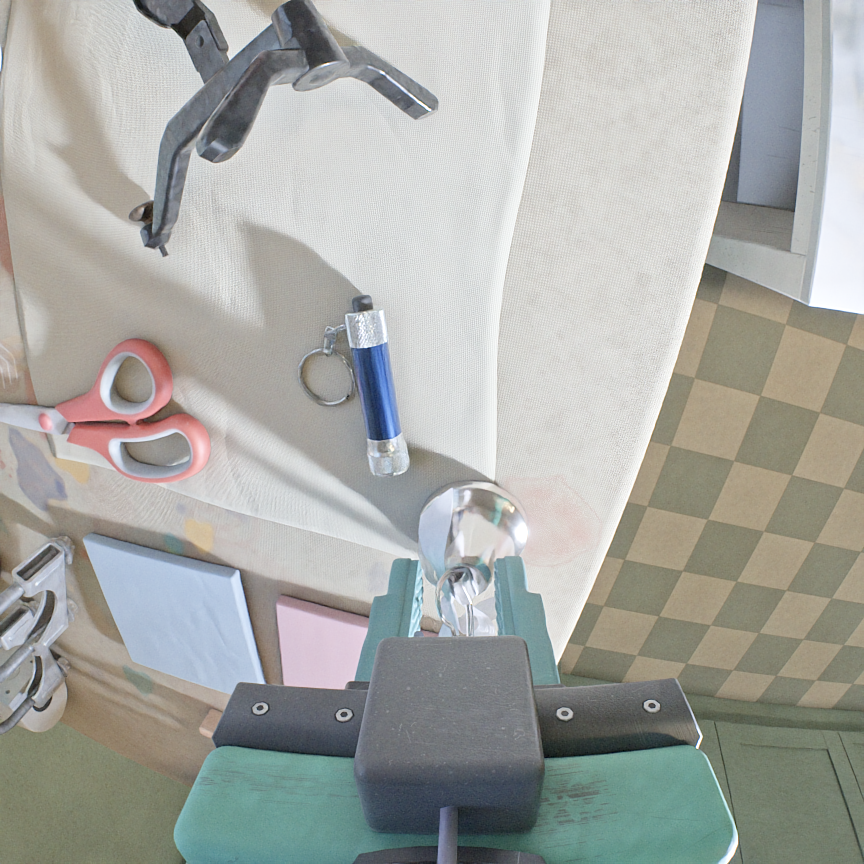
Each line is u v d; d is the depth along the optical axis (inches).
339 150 7.03
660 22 5.37
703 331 38.53
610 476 8.39
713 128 5.84
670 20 5.32
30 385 10.38
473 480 8.79
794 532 43.89
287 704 4.44
